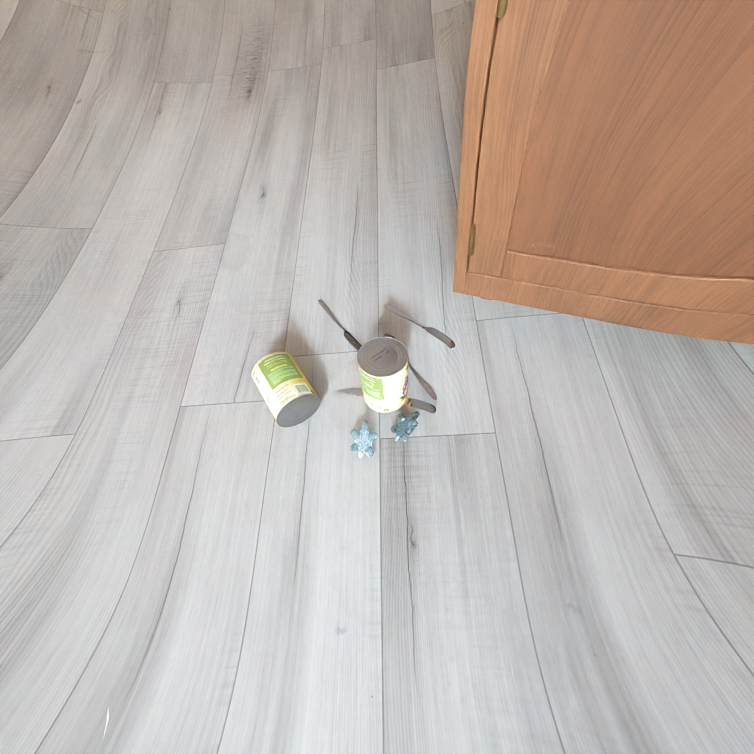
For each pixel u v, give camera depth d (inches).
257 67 52.30
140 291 33.90
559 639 18.28
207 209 38.71
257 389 27.25
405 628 19.14
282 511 22.76
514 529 20.73
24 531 24.35
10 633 21.94
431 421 24.38
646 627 18.32
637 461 21.68
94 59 54.42
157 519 23.48
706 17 13.48
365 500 22.46
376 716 17.82
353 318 29.39
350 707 18.06
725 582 18.99
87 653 20.81
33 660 21.19
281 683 18.79
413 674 18.26
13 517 24.88
